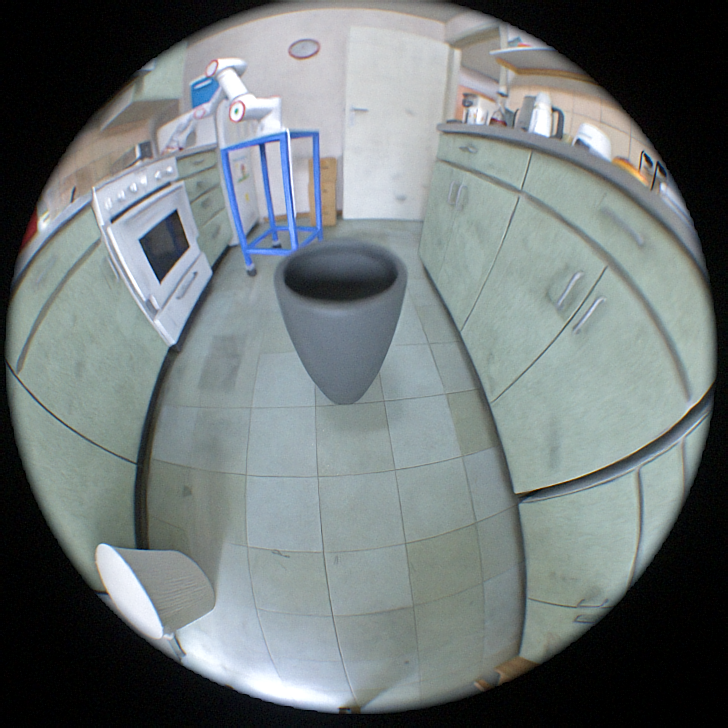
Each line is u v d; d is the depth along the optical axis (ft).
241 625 0.757
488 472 2.057
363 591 1.293
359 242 1.645
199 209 2.885
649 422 0.379
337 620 1.035
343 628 0.962
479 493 1.916
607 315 0.764
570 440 1.064
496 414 2.092
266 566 1.374
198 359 2.812
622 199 0.357
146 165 1.111
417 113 3.340
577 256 0.930
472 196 2.020
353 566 1.477
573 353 1.102
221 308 3.485
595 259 0.775
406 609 1.128
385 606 1.168
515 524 1.616
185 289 2.613
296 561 1.463
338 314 1.158
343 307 1.160
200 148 2.134
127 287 1.571
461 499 1.894
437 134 3.847
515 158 1.150
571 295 1.067
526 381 1.643
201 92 1.350
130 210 1.236
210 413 2.342
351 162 4.525
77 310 0.781
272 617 0.952
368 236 5.241
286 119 3.460
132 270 1.490
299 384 2.686
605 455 0.696
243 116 1.464
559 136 0.754
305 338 1.379
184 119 1.476
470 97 1.414
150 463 1.767
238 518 1.656
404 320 3.424
